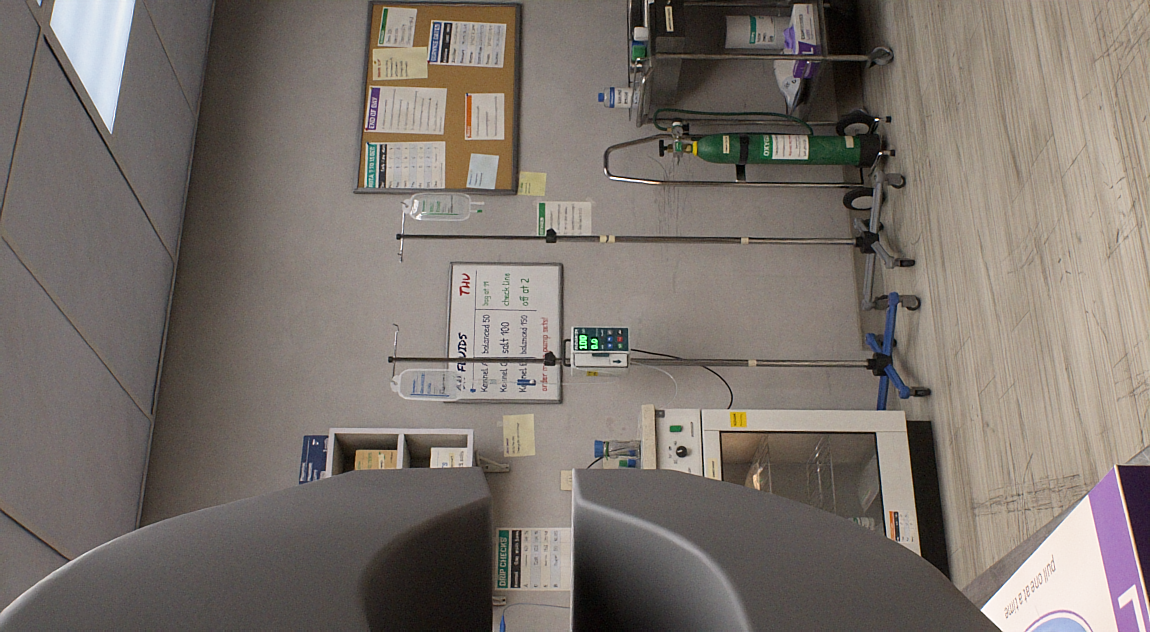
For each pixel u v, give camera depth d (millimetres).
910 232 4352
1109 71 2812
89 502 3838
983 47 3635
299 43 5109
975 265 3684
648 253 4757
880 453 3952
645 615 108
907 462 3943
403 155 4891
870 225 4480
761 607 85
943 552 3918
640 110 4724
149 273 4400
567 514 4338
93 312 3879
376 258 4721
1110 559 547
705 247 4773
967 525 3730
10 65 3244
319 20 5157
